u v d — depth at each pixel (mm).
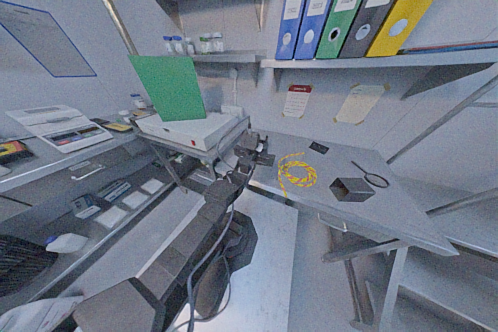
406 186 738
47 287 701
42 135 612
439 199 674
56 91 853
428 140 691
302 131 938
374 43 396
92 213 983
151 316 118
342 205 481
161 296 131
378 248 541
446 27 486
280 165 664
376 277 854
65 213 1039
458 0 453
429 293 544
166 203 1271
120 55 1067
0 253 603
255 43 729
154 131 732
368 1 361
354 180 480
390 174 614
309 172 607
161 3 707
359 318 725
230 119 782
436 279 578
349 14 380
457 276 589
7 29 700
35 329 610
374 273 869
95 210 990
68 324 120
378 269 886
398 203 491
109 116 1042
